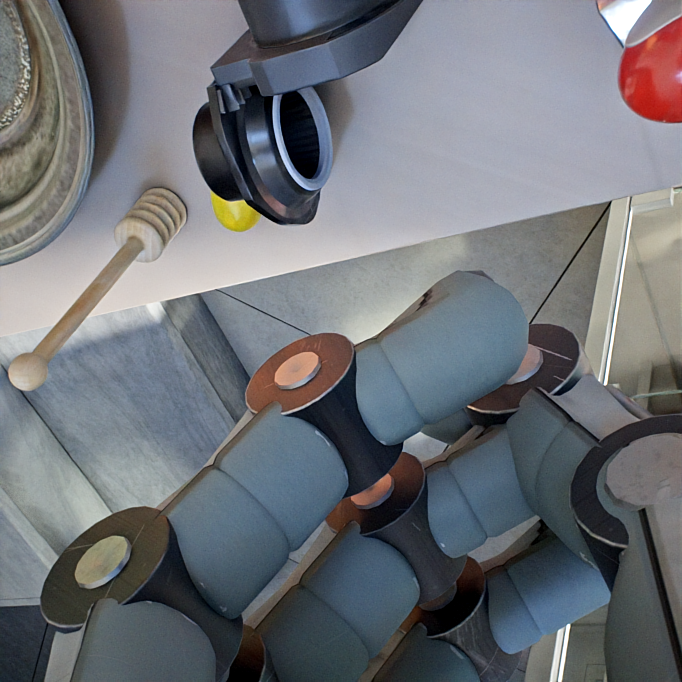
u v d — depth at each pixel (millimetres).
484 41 324
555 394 117
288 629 109
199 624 97
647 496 96
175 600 95
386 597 113
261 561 100
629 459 100
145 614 91
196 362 1611
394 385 107
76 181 370
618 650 88
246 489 101
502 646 127
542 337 126
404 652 123
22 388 326
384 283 1554
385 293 1566
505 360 108
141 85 373
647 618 86
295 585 112
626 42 215
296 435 104
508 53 324
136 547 97
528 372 121
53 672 90
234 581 99
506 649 128
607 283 1023
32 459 1752
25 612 2550
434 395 107
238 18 344
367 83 345
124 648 87
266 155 311
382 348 108
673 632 83
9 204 402
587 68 319
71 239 432
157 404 1666
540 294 1481
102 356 1632
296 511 103
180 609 95
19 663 2739
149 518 100
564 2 308
